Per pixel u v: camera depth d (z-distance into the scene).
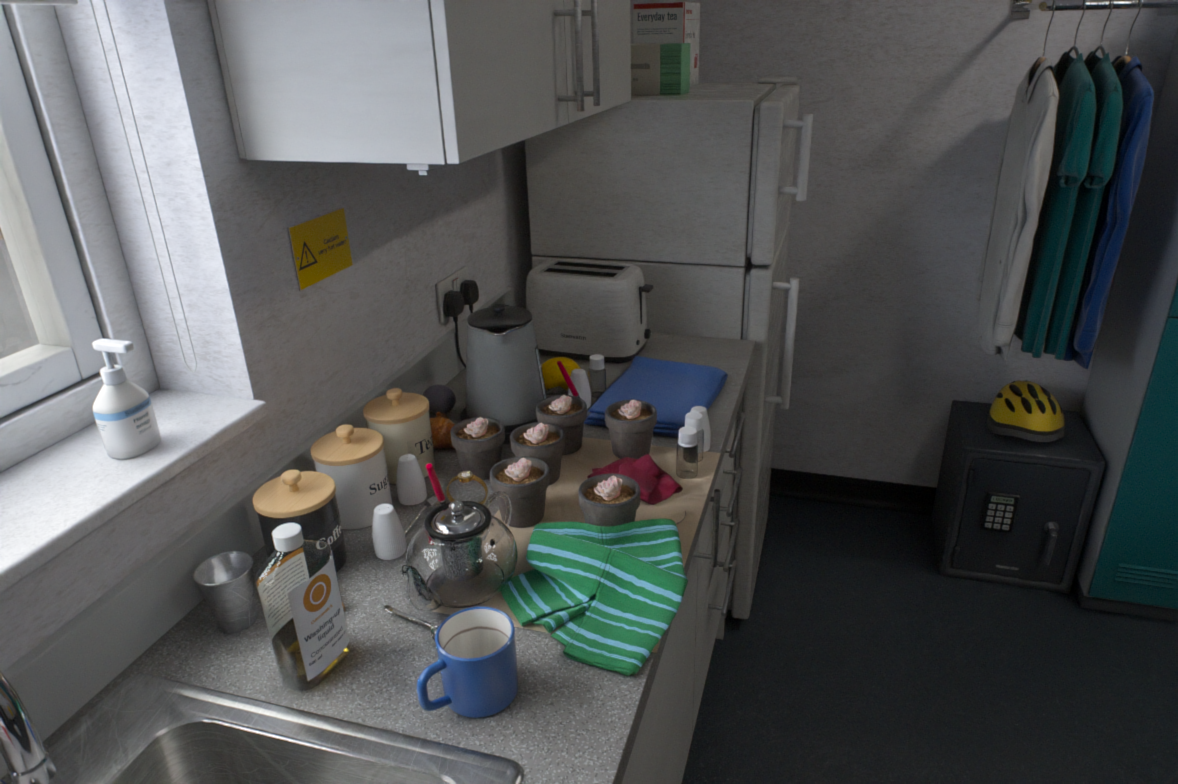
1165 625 2.311
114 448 1.009
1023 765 1.893
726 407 1.597
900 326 2.632
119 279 1.133
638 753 1.165
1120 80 1.892
